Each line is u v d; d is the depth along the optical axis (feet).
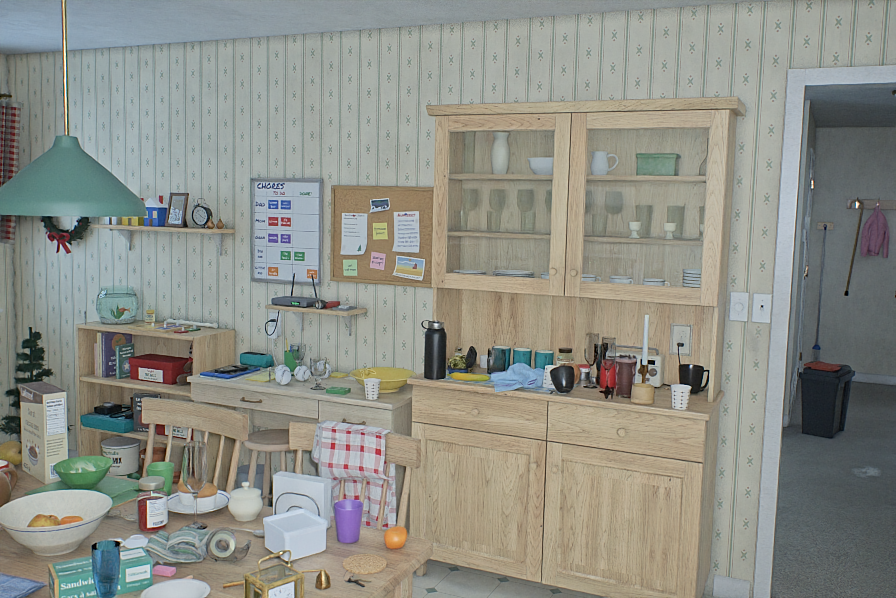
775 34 10.538
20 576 6.034
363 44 12.932
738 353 11.050
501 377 11.208
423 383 11.336
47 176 5.948
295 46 13.437
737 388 11.093
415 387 11.466
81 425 14.765
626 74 11.336
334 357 13.638
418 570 11.827
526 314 12.185
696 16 10.905
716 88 10.880
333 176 13.354
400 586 6.637
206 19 12.474
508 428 10.954
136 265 15.211
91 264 15.664
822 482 16.371
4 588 5.763
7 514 6.513
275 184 13.788
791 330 20.318
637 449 10.275
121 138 15.099
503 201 12.181
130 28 13.285
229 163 14.167
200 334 13.823
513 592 11.397
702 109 10.148
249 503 7.123
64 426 8.037
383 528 8.200
